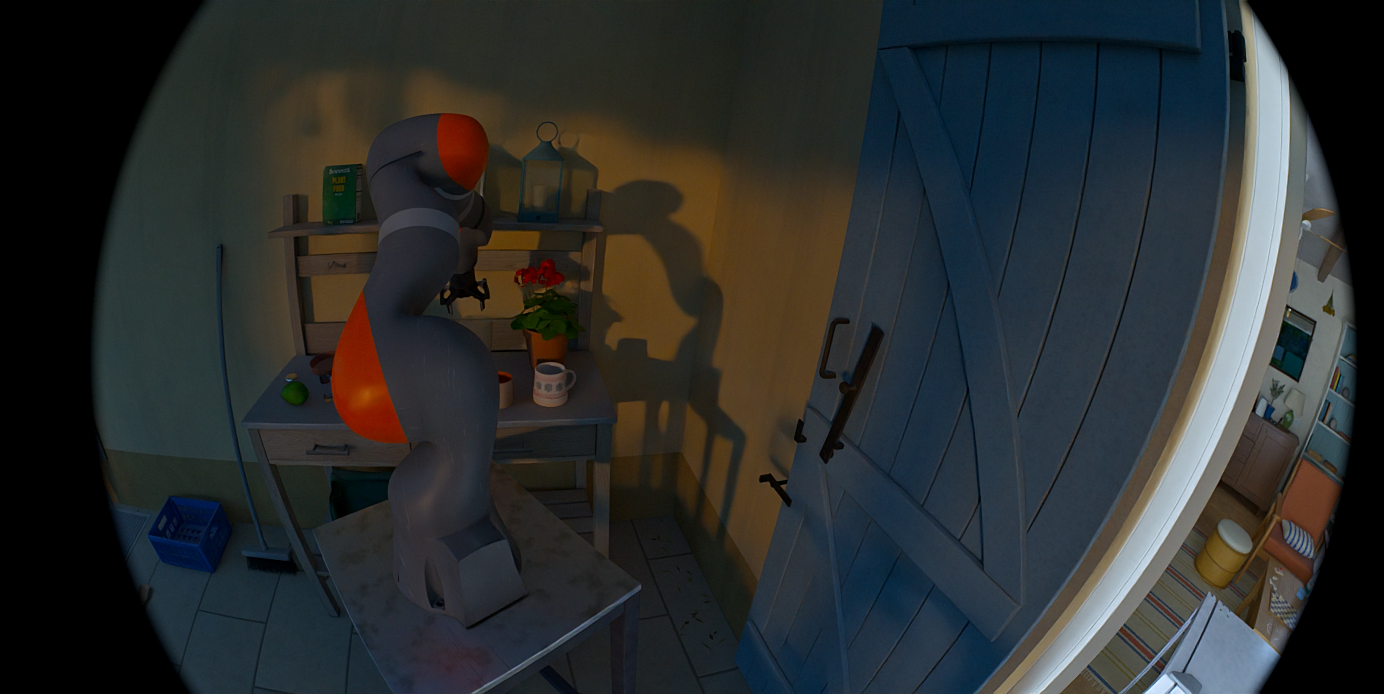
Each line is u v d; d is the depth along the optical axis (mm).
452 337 549
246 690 705
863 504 879
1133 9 317
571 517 1734
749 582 1496
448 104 1207
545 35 1231
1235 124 277
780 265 1306
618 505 2072
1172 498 504
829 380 1018
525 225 1317
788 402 1282
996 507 602
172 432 1044
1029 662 636
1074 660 677
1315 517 1245
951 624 673
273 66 851
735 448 1585
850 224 935
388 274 537
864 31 907
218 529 1140
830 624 959
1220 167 289
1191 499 518
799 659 1101
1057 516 521
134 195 671
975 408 648
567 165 1447
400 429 508
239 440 1238
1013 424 587
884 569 842
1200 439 467
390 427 499
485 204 1004
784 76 1236
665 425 1996
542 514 878
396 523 583
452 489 582
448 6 1057
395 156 608
